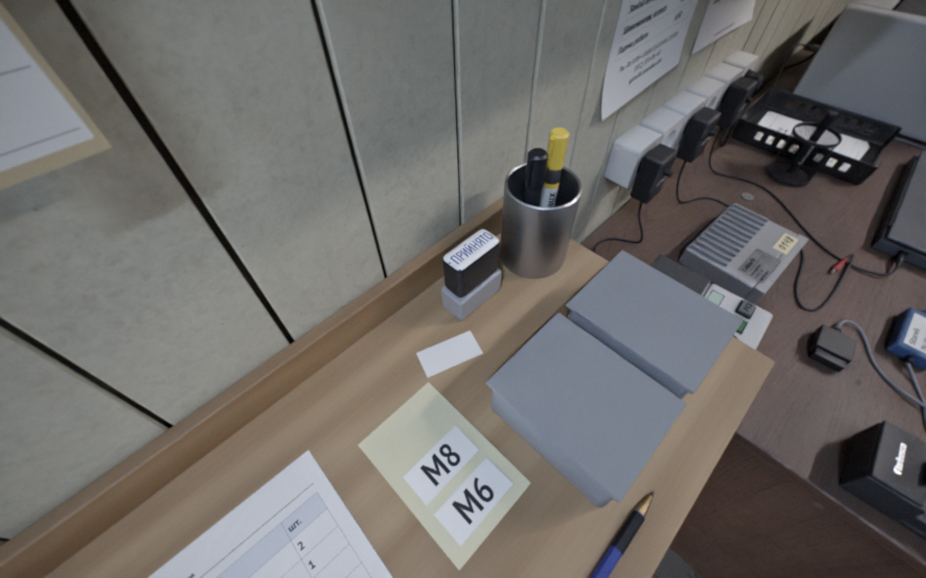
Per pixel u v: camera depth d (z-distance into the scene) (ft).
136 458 0.926
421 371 1.196
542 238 1.261
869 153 2.937
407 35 0.863
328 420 1.108
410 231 1.233
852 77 3.083
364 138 0.927
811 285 2.202
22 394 0.706
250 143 0.752
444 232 1.367
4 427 0.715
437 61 0.957
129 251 0.703
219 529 0.947
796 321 2.059
